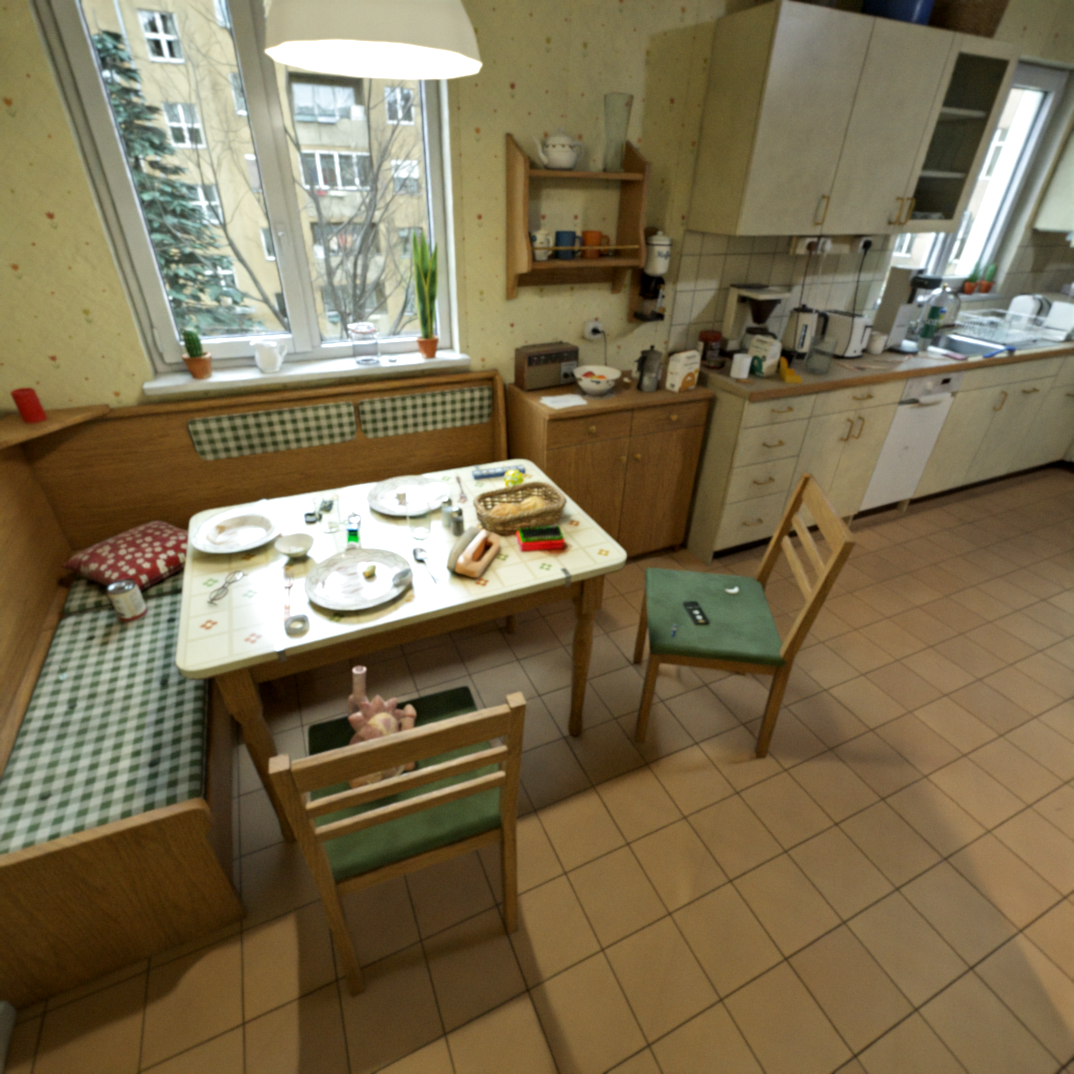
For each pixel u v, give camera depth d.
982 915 1.509
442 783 1.299
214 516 1.620
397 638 1.421
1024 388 3.237
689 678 2.208
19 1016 1.281
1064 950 1.444
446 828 1.209
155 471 2.088
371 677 2.172
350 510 1.743
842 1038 1.285
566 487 2.421
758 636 1.749
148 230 1.852
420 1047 1.254
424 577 1.461
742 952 1.422
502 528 1.619
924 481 3.281
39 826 1.181
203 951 1.396
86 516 2.066
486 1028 1.283
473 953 1.406
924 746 1.964
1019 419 3.382
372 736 1.209
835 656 2.332
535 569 1.503
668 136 2.288
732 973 1.384
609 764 1.873
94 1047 1.239
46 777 1.280
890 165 2.404
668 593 1.922
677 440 2.552
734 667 1.736
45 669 1.550
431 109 1.996
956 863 1.624
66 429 1.912
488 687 2.144
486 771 1.328
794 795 1.793
